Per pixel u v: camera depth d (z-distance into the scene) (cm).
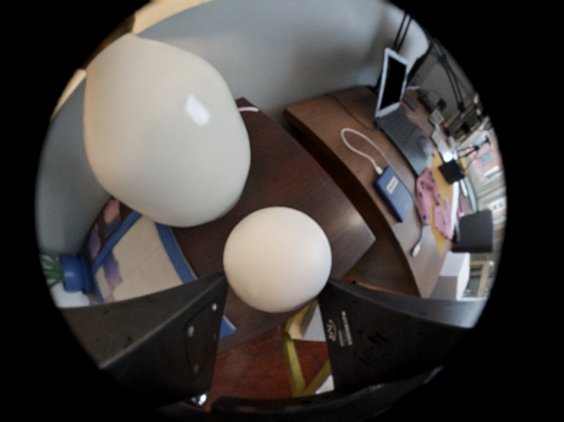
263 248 5.4
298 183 17.9
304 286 5.1
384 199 23.7
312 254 5.5
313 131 27.8
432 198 24.6
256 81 22.7
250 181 17.9
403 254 21.5
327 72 28.2
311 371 62.6
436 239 21.4
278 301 5.1
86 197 12.3
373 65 29.4
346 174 27.4
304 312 62.3
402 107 37.0
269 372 63.3
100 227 15.3
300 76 26.5
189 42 8.6
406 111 36.4
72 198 8.7
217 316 5.3
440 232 21.9
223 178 9.1
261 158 18.8
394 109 32.9
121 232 14.7
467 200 71.4
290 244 5.4
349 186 30.7
